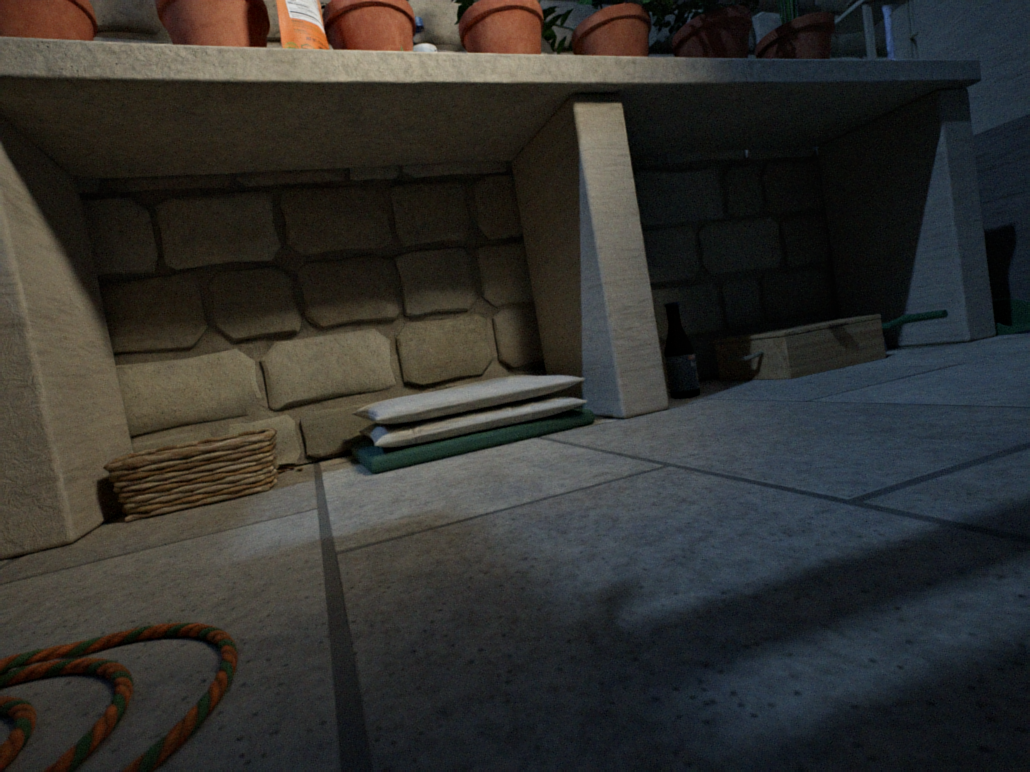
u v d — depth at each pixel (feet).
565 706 0.740
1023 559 0.929
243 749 0.769
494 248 4.015
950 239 4.128
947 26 4.965
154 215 3.348
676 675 0.766
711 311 4.614
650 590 1.030
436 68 2.749
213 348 3.445
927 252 4.285
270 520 2.135
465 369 3.932
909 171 4.307
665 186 4.481
